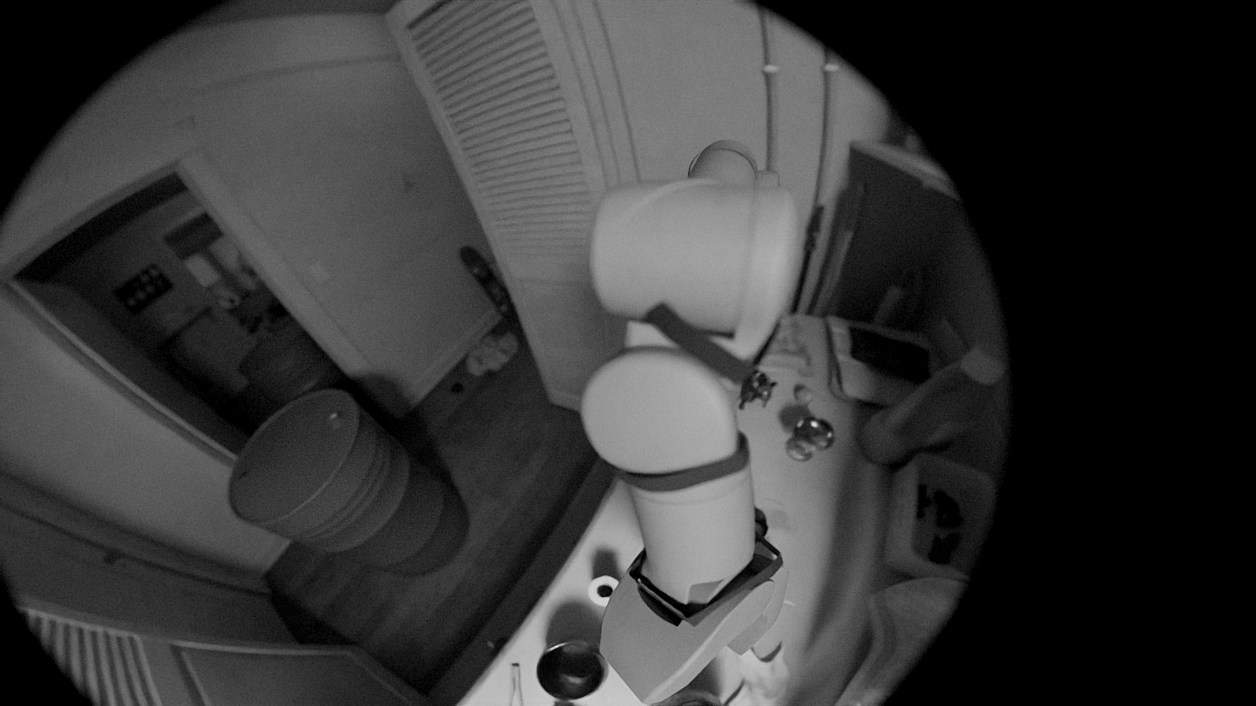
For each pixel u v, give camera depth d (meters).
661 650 0.136
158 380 1.458
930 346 0.382
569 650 0.360
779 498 0.400
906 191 0.349
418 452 1.944
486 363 2.256
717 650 0.123
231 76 0.760
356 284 1.704
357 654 1.051
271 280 1.335
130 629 0.428
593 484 1.437
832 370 0.484
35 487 0.661
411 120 1.522
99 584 0.632
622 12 0.380
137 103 0.566
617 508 0.501
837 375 0.469
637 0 0.340
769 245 0.068
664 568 0.147
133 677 0.317
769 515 0.390
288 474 0.866
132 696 0.276
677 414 0.108
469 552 1.385
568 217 0.851
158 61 0.519
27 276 1.295
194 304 3.052
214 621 0.950
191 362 3.212
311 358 1.803
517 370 2.193
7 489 0.519
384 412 2.208
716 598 0.132
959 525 0.215
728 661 0.274
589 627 0.378
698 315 0.099
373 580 1.403
